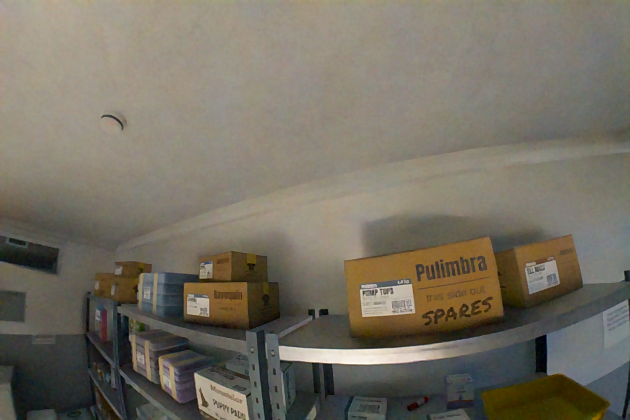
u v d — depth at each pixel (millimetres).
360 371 703
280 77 453
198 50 330
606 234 376
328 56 400
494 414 280
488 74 384
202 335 499
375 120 633
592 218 430
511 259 368
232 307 598
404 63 408
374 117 619
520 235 594
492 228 654
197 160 756
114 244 1998
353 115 610
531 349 454
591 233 423
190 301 650
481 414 353
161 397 548
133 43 251
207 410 482
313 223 975
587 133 453
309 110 582
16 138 257
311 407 607
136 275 1111
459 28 280
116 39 221
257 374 403
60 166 512
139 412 612
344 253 876
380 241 831
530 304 308
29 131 278
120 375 678
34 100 209
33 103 214
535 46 240
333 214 948
